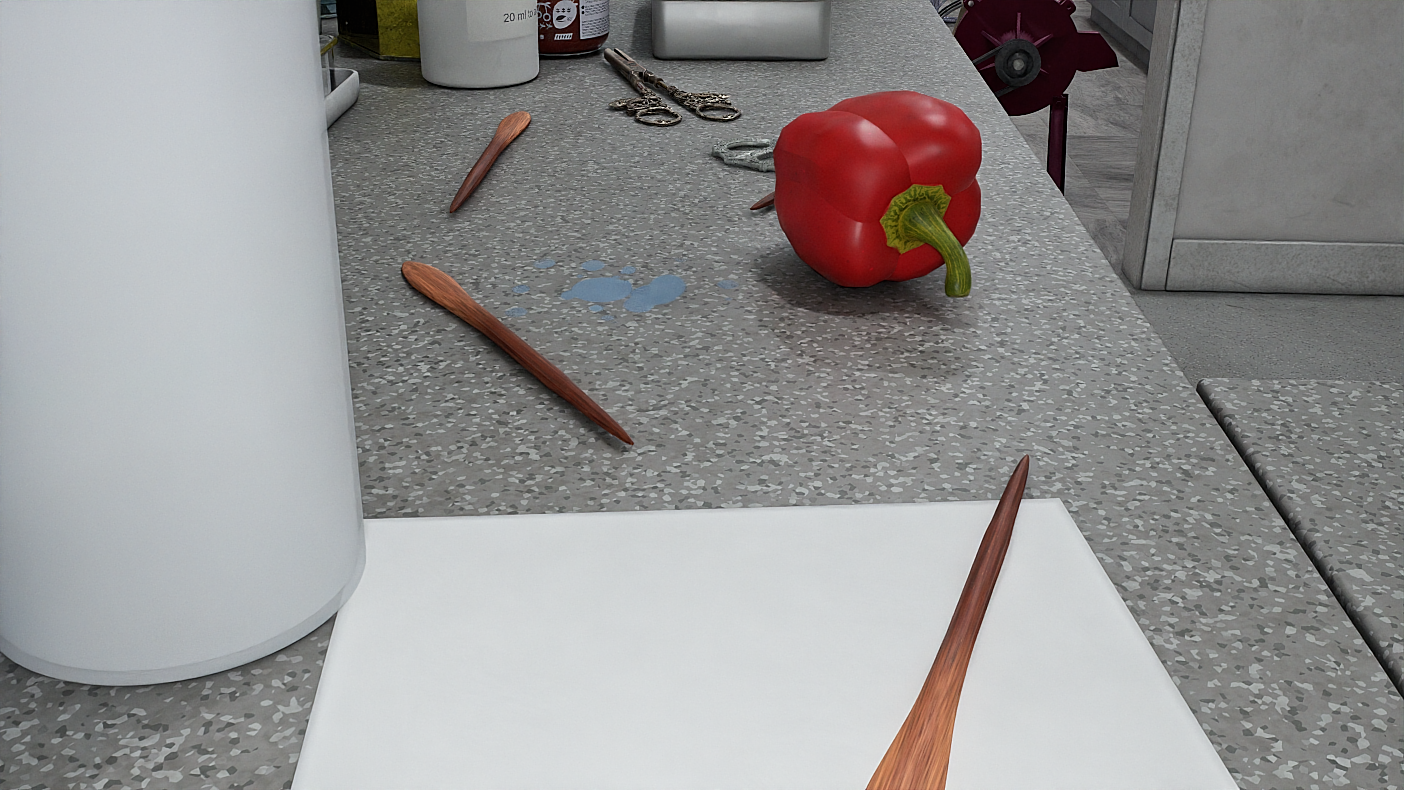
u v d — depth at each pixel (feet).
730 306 1.823
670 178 2.337
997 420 1.530
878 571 1.251
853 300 1.847
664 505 1.356
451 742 1.034
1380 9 9.526
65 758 1.013
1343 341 9.540
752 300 1.843
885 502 1.365
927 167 1.770
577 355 1.677
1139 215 10.302
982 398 1.580
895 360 1.673
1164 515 1.347
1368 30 9.587
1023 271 1.953
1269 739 1.046
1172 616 1.193
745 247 2.030
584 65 3.112
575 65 3.111
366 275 1.913
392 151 2.471
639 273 1.930
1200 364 9.165
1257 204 10.116
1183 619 1.189
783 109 2.768
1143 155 10.224
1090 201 12.329
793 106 2.791
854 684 1.102
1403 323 9.847
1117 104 15.579
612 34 3.430
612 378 1.619
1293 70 9.715
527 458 1.440
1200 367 9.121
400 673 1.109
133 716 1.058
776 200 1.916
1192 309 10.041
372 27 3.144
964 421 1.527
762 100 2.833
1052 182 2.340
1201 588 1.232
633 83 2.905
